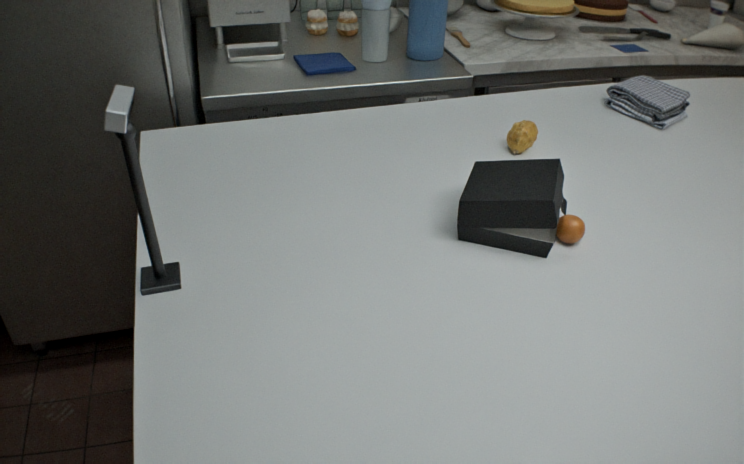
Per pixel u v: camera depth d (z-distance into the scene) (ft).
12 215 5.005
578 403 2.393
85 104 4.641
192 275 3.022
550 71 6.078
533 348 2.645
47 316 5.722
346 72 5.408
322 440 2.229
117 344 6.526
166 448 2.181
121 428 5.610
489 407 2.371
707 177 4.014
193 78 5.367
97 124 4.764
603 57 6.028
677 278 3.077
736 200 3.770
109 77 4.572
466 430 2.278
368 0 5.277
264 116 5.130
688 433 2.258
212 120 5.028
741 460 2.131
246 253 3.184
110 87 4.620
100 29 4.338
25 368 6.168
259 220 3.451
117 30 4.380
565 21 7.086
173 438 2.219
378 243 3.284
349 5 7.307
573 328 2.755
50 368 6.193
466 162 4.100
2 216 4.981
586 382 2.486
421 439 2.241
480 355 2.603
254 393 2.406
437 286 2.986
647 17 7.497
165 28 4.474
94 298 5.750
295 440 2.226
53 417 5.664
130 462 5.305
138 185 2.613
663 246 3.315
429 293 2.940
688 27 7.330
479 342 2.668
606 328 2.759
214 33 6.348
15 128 4.577
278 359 2.560
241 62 5.580
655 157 4.233
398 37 6.335
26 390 5.919
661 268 3.146
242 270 3.063
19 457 5.235
